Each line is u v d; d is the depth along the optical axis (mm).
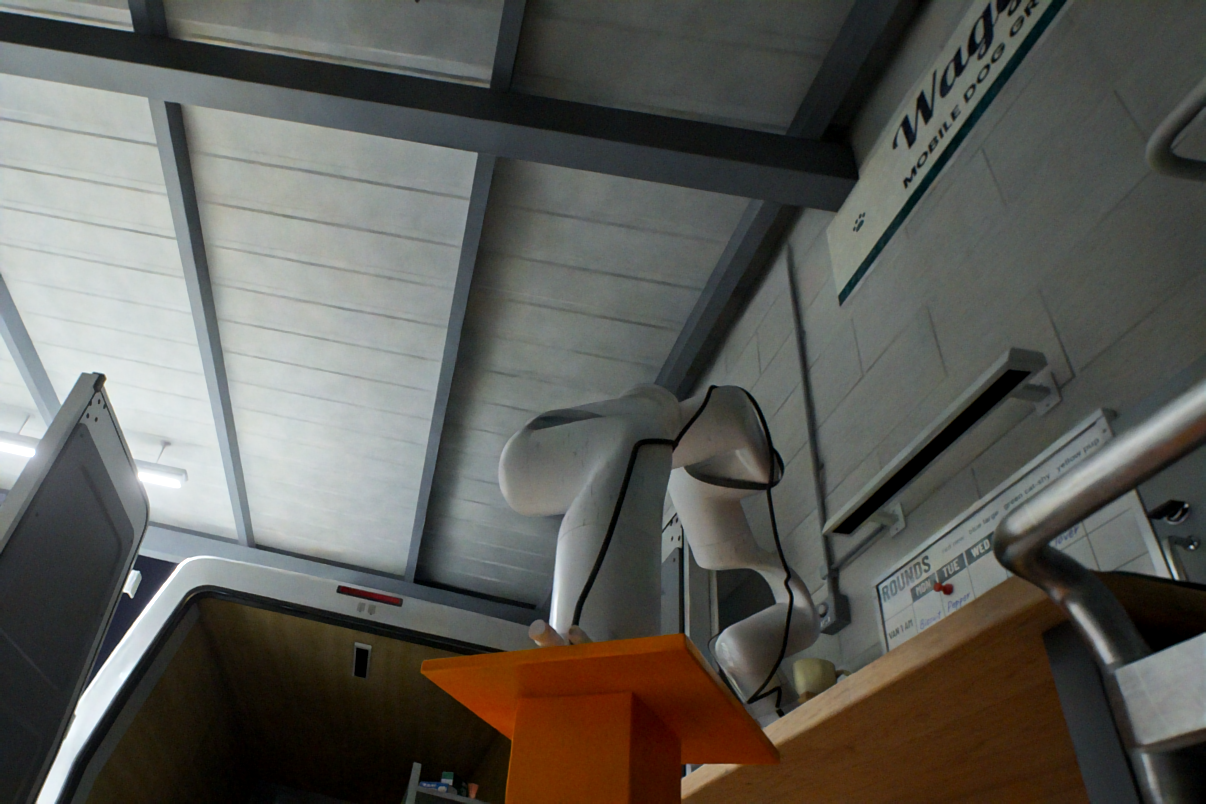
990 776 763
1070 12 1351
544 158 2146
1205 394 290
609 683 555
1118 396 1082
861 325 1842
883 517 1525
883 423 1658
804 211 2333
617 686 556
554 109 2137
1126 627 372
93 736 2699
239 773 5462
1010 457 1264
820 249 2163
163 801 3880
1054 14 1370
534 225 2655
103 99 2625
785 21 1995
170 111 2511
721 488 1029
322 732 4720
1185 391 298
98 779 2956
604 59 2168
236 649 3834
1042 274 1280
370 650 3412
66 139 2792
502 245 2755
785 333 2281
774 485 1012
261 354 3532
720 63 2110
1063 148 1293
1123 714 356
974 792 804
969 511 1306
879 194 1866
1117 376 1091
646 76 2180
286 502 4562
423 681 3623
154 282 3294
